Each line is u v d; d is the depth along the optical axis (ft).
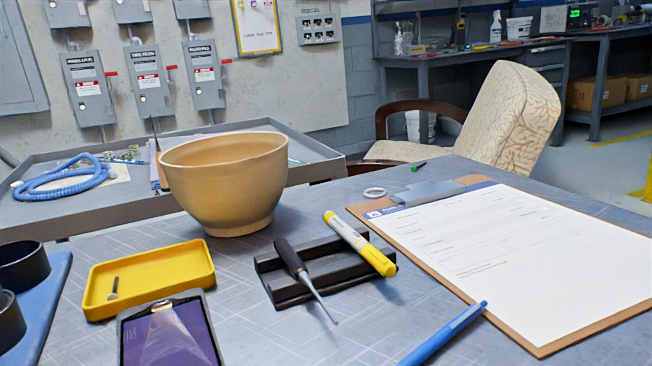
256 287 1.368
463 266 1.350
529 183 1.984
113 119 9.046
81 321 1.285
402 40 11.160
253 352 1.086
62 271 1.519
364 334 1.110
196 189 1.557
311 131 11.375
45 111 8.870
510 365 0.969
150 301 1.311
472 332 1.081
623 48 15.140
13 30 7.963
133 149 3.980
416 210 1.788
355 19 10.997
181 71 9.664
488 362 0.983
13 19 7.920
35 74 8.273
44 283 1.446
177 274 1.468
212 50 9.432
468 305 1.180
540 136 4.645
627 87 13.672
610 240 1.419
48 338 1.223
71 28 8.655
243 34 9.892
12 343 1.136
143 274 1.491
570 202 1.750
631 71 15.633
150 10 8.763
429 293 1.252
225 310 1.267
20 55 8.104
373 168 5.092
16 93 8.239
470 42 12.571
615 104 13.236
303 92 10.922
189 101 9.906
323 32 10.444
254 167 1.563
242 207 1.613
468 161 2.372
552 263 1.321
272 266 1.416
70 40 8.542
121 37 9.032
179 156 1.858
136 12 8.677
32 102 8.377
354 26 11.039
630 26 12.244
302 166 2.829
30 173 3.683
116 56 9.091
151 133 9.777
